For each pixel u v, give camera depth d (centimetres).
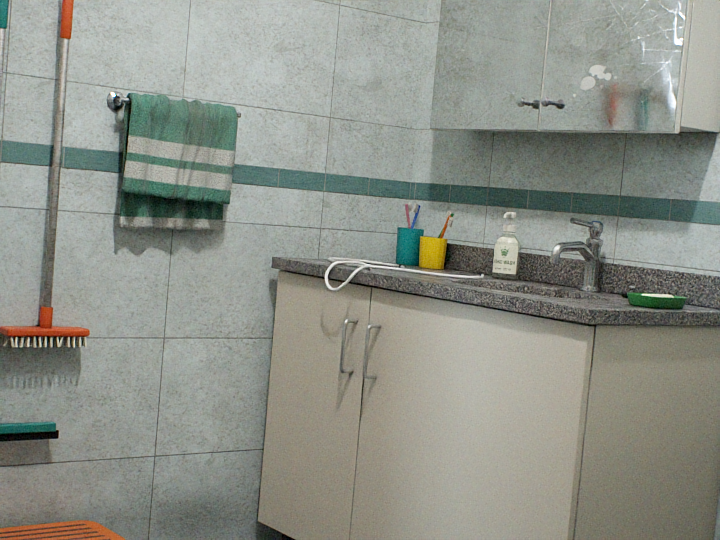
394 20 337.8
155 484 307.3
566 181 300.0
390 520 276.7
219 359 314.9
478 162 325.4
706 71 259.9
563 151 301.1
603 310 231.5
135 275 297.9
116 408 298.6
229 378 317.4
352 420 289.2
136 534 305.5
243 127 312.1
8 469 283.4
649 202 279.2
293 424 308.7
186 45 299.8
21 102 276.2
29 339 276.9
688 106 257.5
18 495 285.5
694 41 256.5
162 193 290.4
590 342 232.3
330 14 324.7
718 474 260.9
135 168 285.2
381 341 281.4
